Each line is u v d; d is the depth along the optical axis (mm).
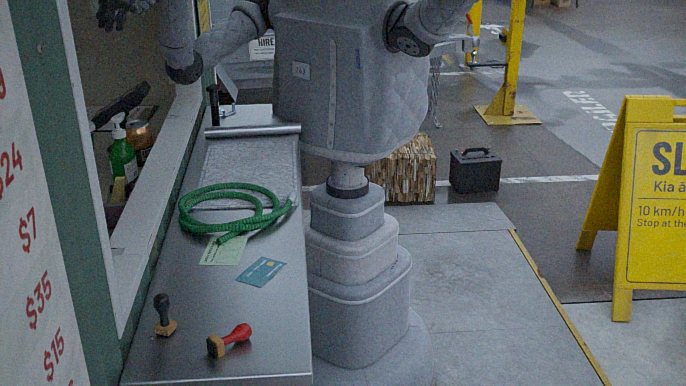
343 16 1672
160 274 1179
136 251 1135
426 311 2630
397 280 2054
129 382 934
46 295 664
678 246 2569
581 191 3679
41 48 692
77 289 801
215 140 1752
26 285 616
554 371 2317
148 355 985
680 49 6475
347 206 1925
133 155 1603
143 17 2105
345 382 2018
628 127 2517
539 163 4025
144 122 1683
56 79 764
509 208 3501
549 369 2326
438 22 1485
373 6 1636
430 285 2793
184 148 1583
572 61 6097
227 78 3799
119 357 955
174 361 973
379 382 2027
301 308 1088
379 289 1984
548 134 4455
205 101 2046
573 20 7689
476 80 5572
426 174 3510
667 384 2315
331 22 1681
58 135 781
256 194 1454
